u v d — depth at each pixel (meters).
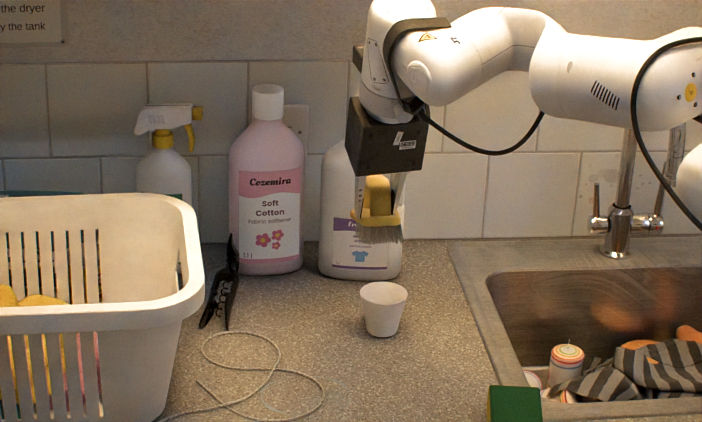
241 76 1.947
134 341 1.505
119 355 1.514
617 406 1.667
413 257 2.040
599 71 1.219
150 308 1.463
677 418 1.648
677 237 2.126
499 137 2.035
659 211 2.044
